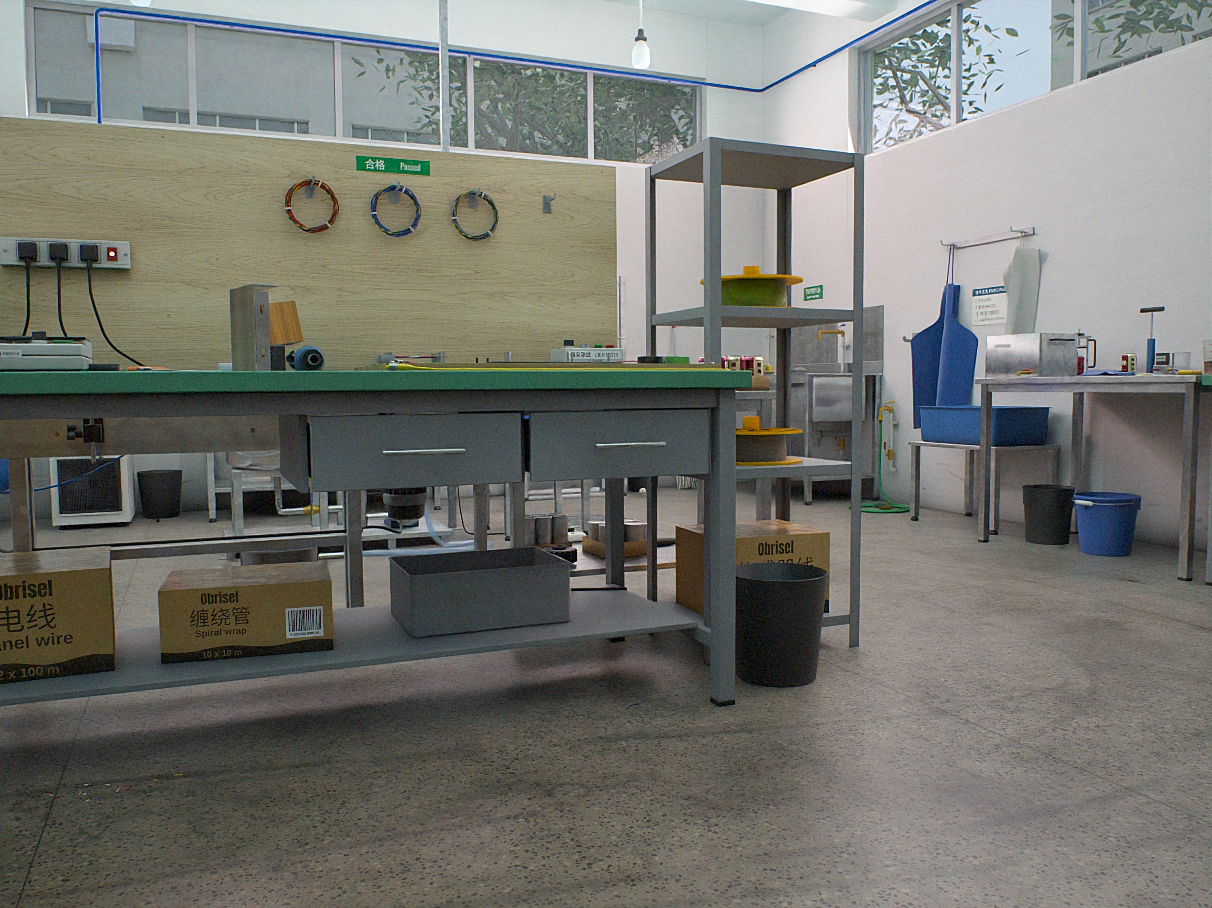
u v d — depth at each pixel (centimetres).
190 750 204.3
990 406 465.0
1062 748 201.3
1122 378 391.5
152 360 241.5
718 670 230.4
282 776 190.4
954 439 520.4
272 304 199.9
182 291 243.2
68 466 537.6
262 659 209.3
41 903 142.0
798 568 263.4
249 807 176.1
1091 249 486.1
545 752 202.7
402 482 199.2
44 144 228.9
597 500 662.5
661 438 221.7
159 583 384.5
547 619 239.1
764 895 144.3
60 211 231.2
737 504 633.2
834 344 687.0
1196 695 234.1
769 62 749.0
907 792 180.6
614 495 287.5
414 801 178.7
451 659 273.6
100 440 255.3
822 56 686.2
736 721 220.7
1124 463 473.4
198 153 242.4
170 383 176.7
